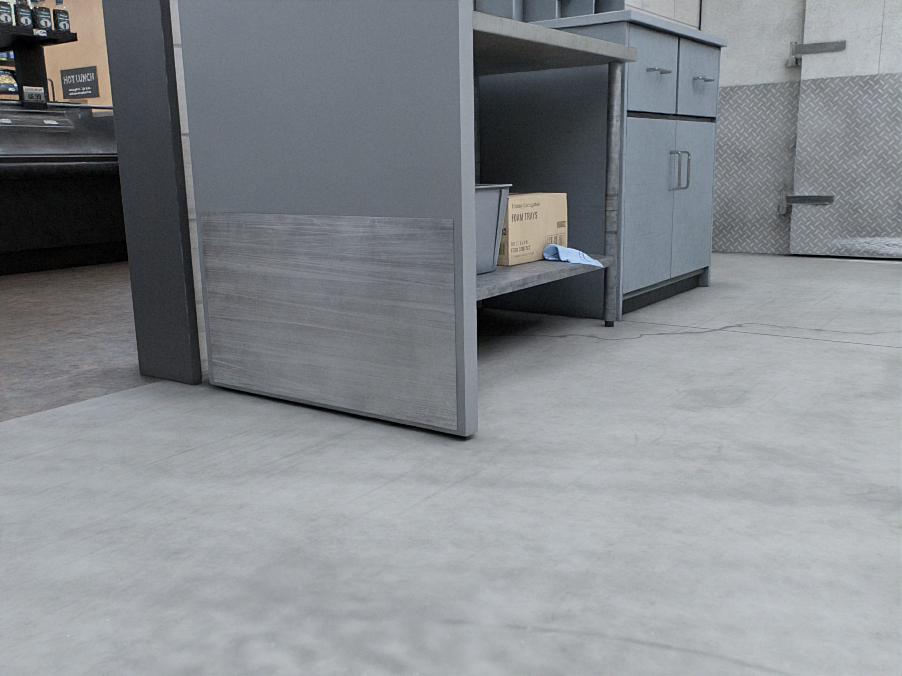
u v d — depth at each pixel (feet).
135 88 6.679
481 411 6.063
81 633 3.288
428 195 5.215
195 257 6.875
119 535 4.152
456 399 5.375
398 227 5.392
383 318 5.607
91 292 12.261
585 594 3.495
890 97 13.441
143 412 6.219
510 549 3.910
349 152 5.523
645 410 6.004
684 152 10.130
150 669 3.042
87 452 5.372
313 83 5.595
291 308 6.103
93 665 3.075
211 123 6.246
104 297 11.764
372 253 5.559
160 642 3.212
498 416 5.936
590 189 9.185
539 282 7.593
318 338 5.998
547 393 6.491
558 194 8.744
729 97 15.194
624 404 6.160
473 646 3.139
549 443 5.352
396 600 3.479
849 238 14.154
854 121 13.796
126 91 6.751
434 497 4.532
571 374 7.046
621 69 8.741
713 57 10.768
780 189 14.973
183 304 6.827
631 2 12.951
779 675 2.930
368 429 5.709
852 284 11.501
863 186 13.891
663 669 2.976
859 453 5.064
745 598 3.439
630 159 9.054
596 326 9.024
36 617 3.413
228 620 3.355
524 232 8.274
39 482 4.877
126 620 3.374
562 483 4.690
